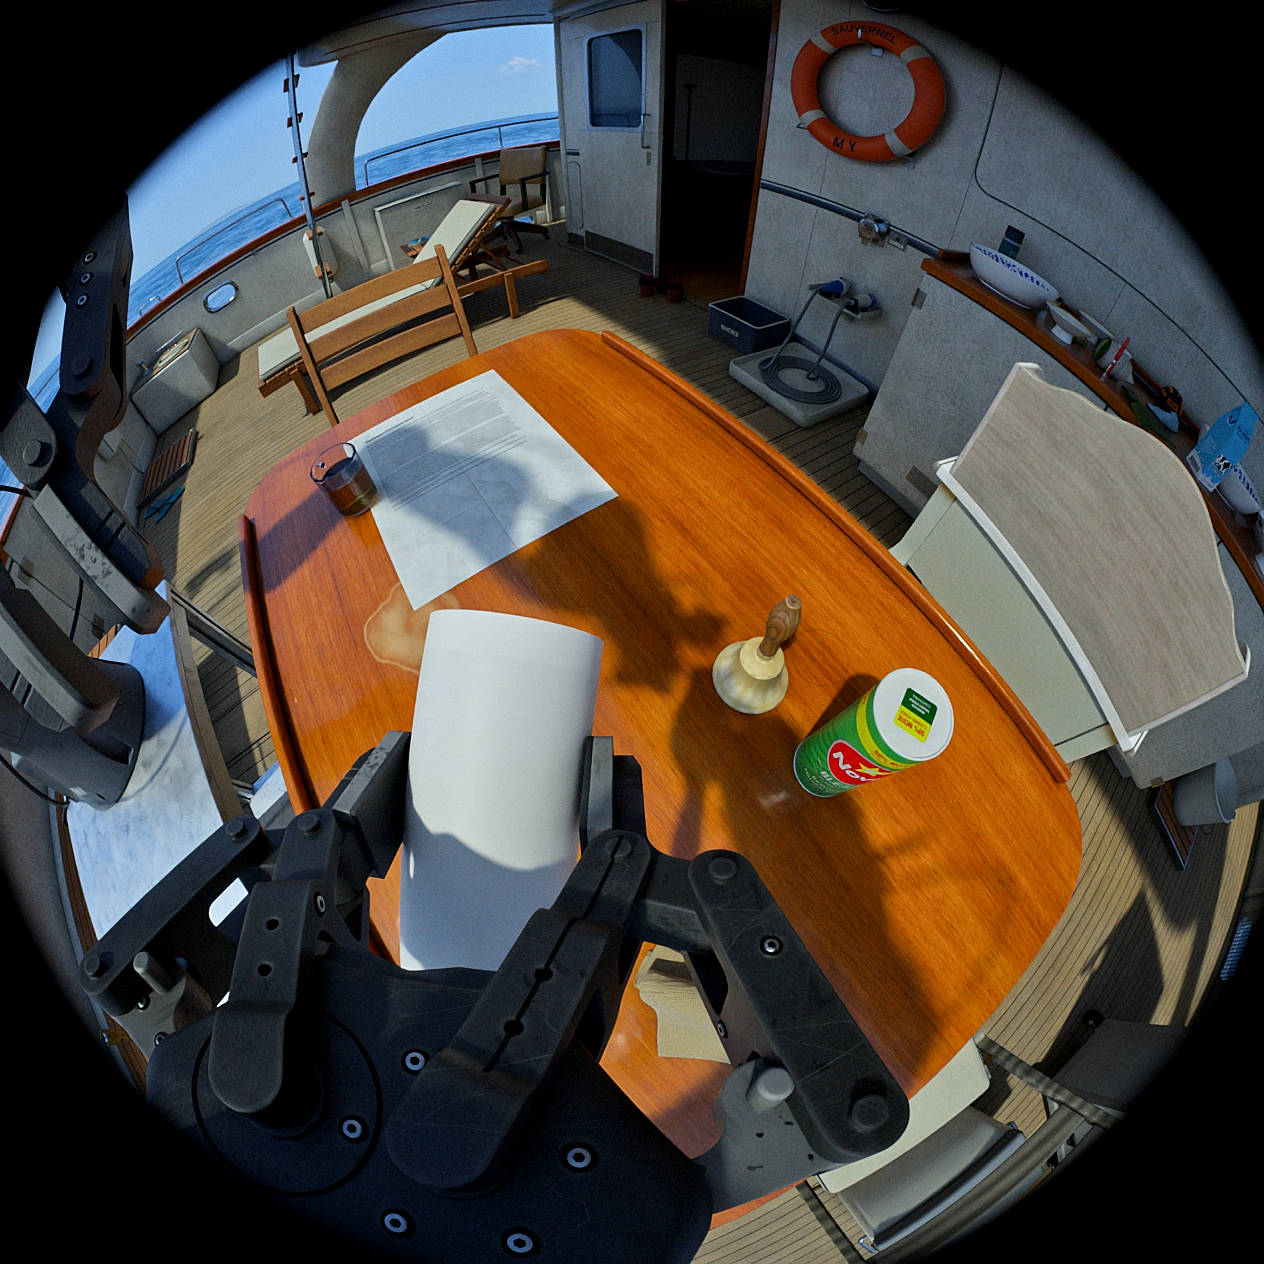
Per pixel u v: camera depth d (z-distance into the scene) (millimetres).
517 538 559
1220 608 239
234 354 2442
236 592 1398
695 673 483
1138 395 663
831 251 1494
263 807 926
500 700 101
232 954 56
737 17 1061
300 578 537
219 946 53
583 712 115
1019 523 510
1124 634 390
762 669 424
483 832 96
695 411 676
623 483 602
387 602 519
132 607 50
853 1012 324
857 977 341
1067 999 758
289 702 458
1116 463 331
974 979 324
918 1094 406
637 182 1941
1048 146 464
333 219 2146
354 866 82
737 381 1904
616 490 596
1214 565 237
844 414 1827
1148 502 306
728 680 461
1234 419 358
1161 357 639
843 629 507
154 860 324
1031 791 414
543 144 2519
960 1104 379
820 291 1556
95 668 53
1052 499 443
